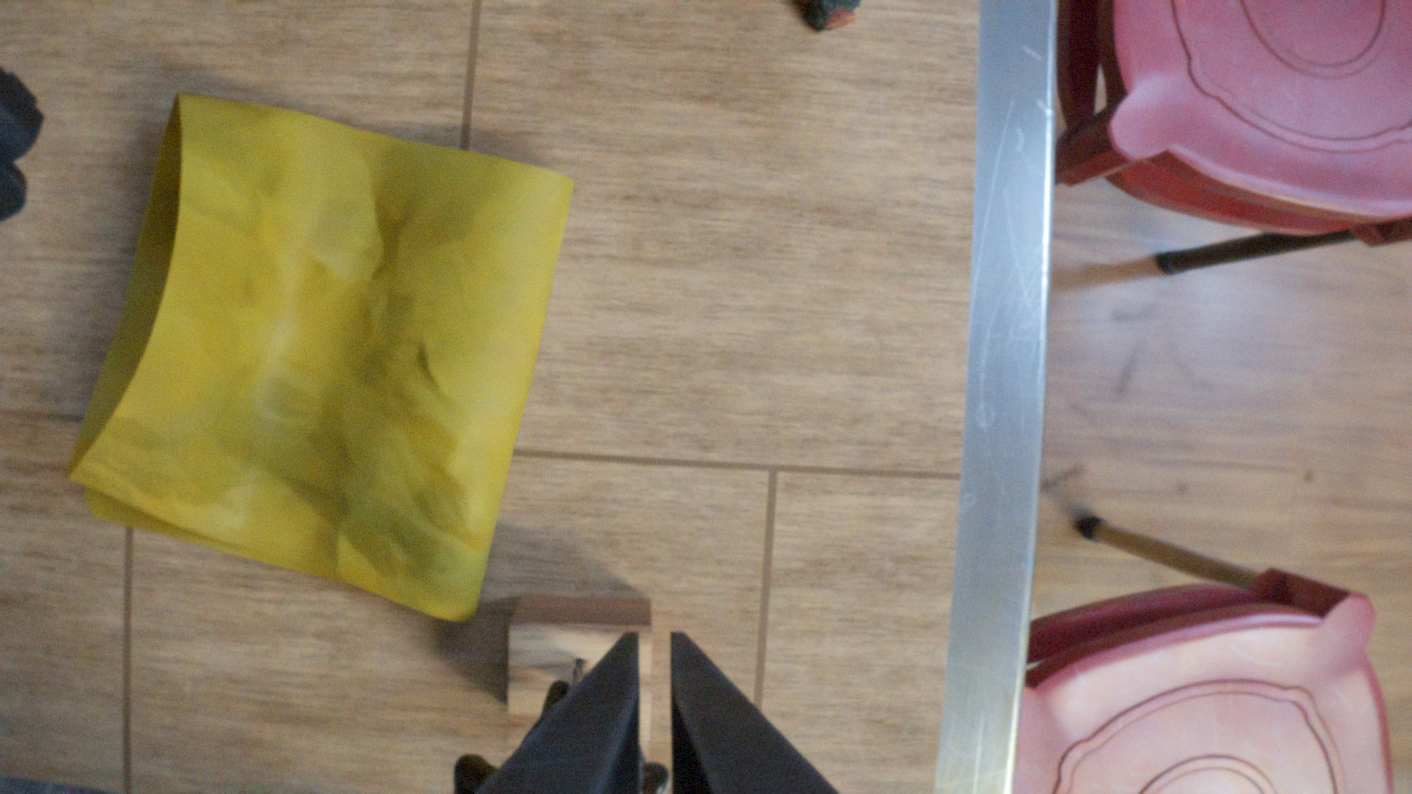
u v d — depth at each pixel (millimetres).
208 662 389
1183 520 1156
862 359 401
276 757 388
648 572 396
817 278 402
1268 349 1167
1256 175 693
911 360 402
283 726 389
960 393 402
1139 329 1163
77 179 394
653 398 398
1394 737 1155
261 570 391
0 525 388
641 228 400
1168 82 695
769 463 399
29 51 395
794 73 405
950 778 397
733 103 403
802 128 404
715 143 403
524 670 349
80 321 392
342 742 389
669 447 398
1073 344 1159
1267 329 1168
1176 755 677
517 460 396
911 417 401
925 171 405
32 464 389
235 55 398
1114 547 1075
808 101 404
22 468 389
